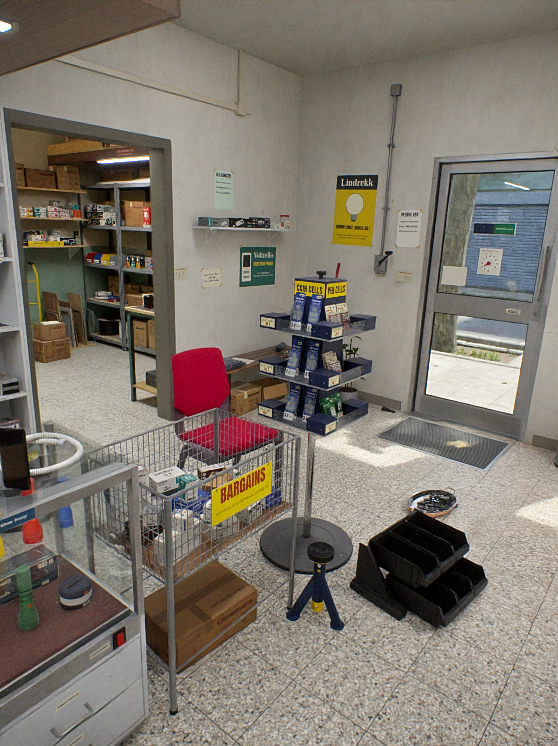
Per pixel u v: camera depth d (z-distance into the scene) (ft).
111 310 23.555
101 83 10.517
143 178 19.224
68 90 10.029
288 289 16.781
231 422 9.944
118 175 20.650
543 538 9.086
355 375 7.711
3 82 9.120
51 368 18.357
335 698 5.842
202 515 6.051
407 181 13.857
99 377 17.504
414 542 7.908
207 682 5.988
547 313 12.332
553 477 11.407
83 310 22.459
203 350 9.929
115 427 13.304
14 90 9.284
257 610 7.139
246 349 15.734
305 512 8.452
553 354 12.424
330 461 11.799
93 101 10.461
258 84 13.934
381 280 14.908
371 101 14.055
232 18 11.146
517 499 10.399
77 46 6.990
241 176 14.120
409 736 5.433
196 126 12.598
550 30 11.177
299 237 16.421
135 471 4.518
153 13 5.797
